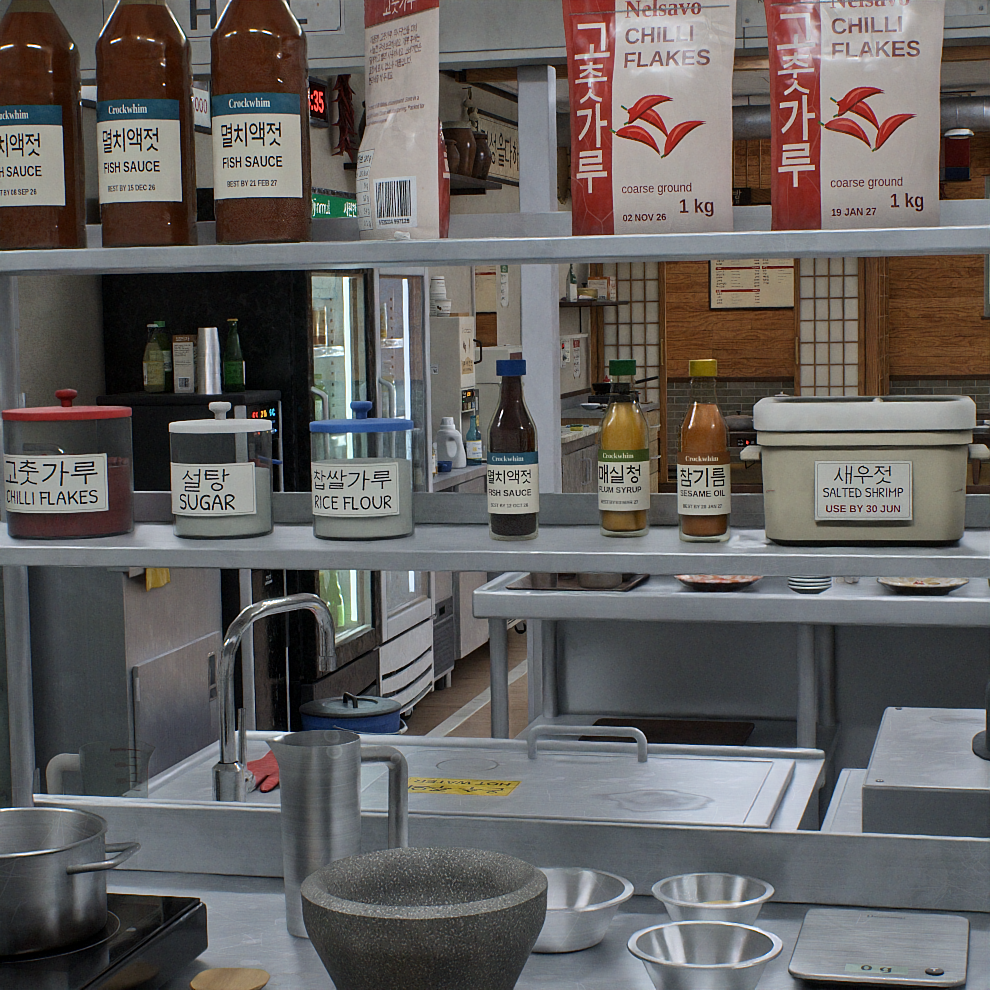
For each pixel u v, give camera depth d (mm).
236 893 2403
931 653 4805
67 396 2313
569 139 12475
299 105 2200
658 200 2116
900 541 2061
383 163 2146
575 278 12719
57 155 2274
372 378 6948
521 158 5204
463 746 3171
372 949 1839
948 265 15210
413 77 2133
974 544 2079
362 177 2185
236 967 2133
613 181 2126
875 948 2099
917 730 2782
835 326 13620
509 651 9209
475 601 4426
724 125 2119
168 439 6077
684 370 15738
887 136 2073
